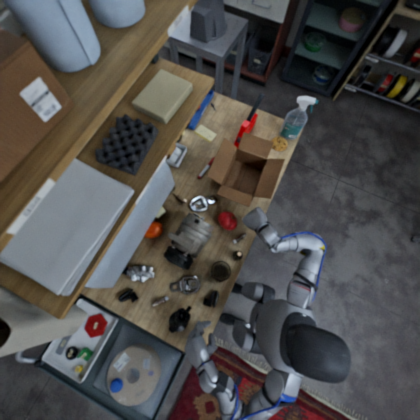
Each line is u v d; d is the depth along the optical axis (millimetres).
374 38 1769
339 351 492
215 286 929
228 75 2451
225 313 1716
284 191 2041
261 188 935
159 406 911
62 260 531
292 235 783
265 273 1820
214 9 1293
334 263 1850
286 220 1958
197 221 830
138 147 630
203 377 658
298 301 705
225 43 1412
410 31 1909
